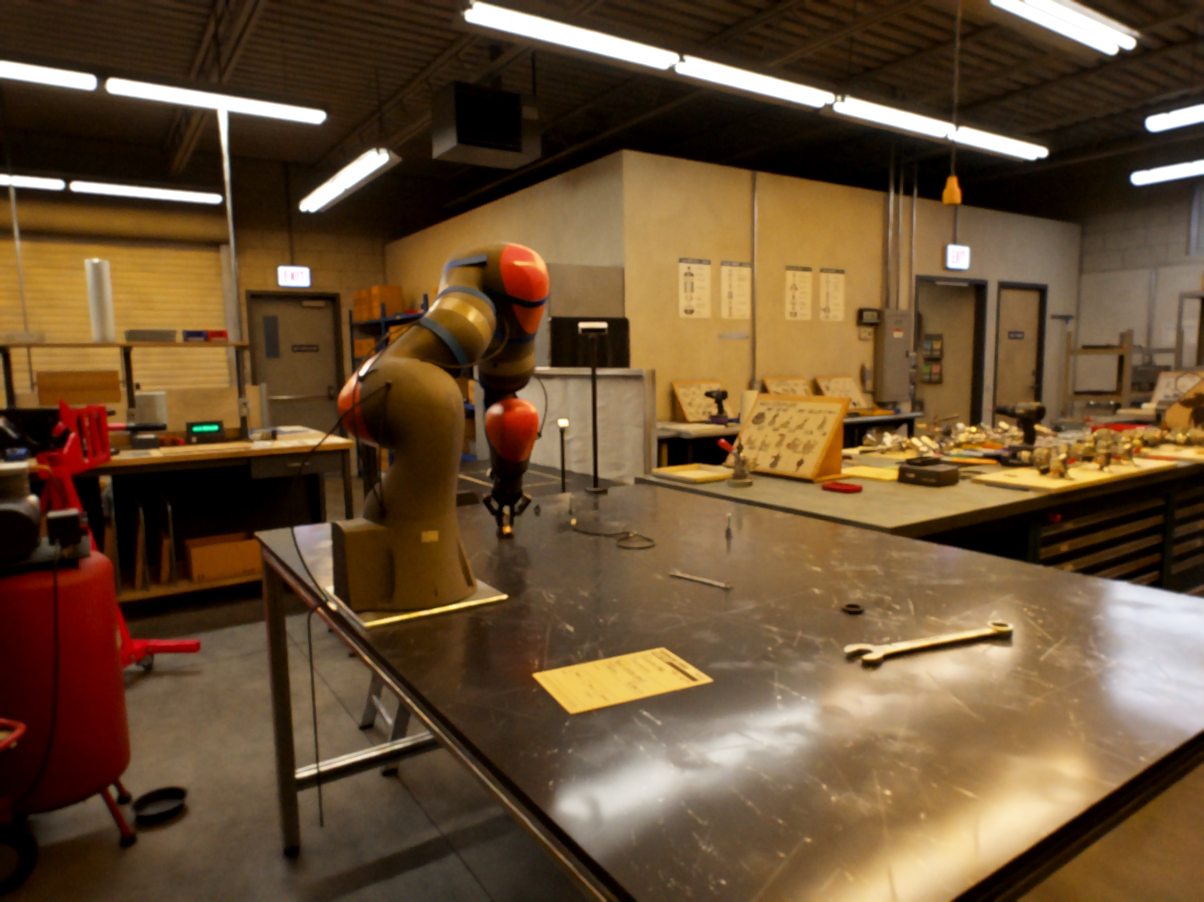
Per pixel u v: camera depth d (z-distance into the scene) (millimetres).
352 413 1403
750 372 6019
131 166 7841
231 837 2262
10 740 1425
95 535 4614
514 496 2017
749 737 924
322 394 9226
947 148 7254
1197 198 7795
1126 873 2044
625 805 787
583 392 4253
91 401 4330
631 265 5310
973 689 1045
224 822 2337
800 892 655
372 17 5070
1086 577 1554
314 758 2707
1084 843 798
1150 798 882
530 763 872
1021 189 9117
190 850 2204
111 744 2209
